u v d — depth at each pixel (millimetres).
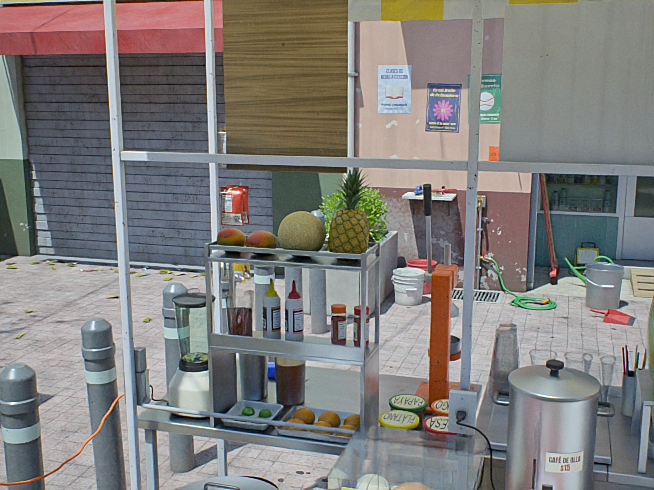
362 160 2109
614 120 1929
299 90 2145
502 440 2260
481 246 7105
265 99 2179
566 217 7907
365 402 2333
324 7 2082
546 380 1767
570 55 1929
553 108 1964
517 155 2012
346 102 2114
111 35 2247
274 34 2135
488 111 6858
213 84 2918
